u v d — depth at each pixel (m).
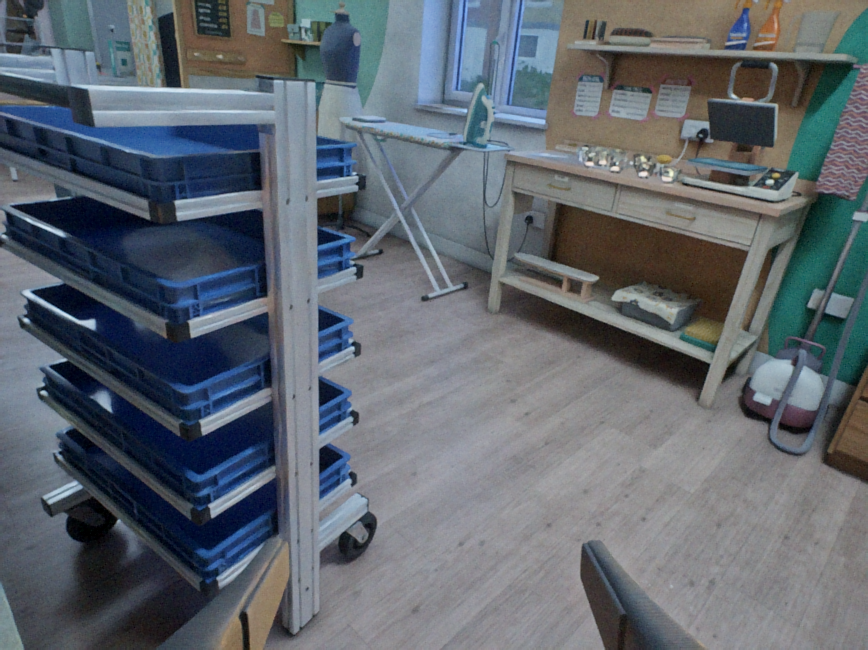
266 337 1.218
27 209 1.136
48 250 1.046
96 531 1.487
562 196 2.626
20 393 2.061
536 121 3.257
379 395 2.251
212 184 0.822
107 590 1.363
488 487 1.809
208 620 0.089
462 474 1.855
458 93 3.875
